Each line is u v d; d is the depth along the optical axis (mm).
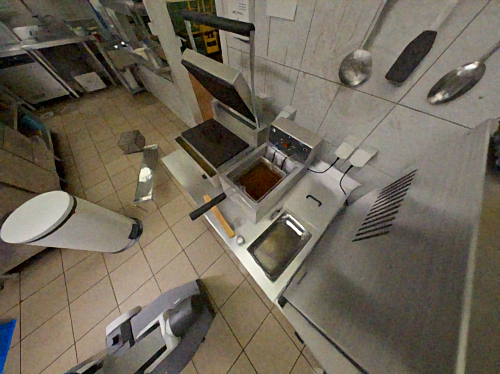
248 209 546
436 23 314
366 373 161
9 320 1100
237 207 698
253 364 971
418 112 434
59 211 885
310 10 477
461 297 131
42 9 2548
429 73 379
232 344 1023
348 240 413
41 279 1248
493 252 149
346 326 210
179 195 1713
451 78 340
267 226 645
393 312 170
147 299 1167
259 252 584
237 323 1084
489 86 330
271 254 580
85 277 1254
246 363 973
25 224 834
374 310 192
